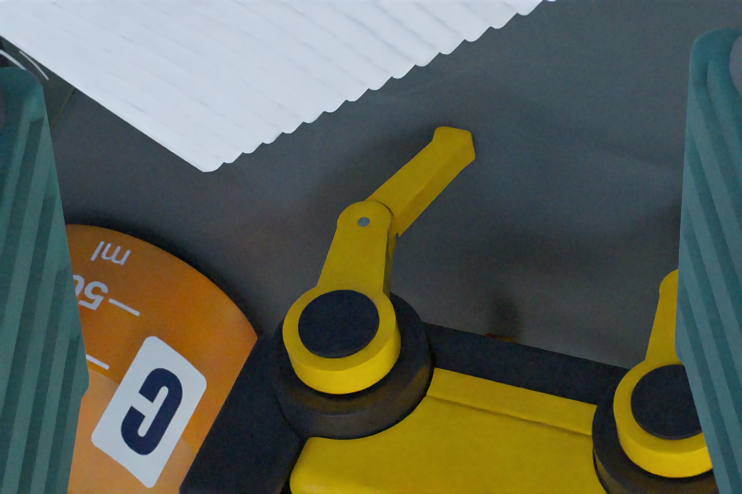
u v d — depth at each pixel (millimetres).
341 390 392
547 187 425
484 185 432
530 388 397
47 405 125
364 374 390
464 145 419
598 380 396
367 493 388
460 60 405
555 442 388
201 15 217
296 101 228
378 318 393
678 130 396
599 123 403
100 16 220
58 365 129
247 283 498
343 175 449
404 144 432
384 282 401
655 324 382
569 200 425
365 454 393
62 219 133
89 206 499
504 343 405
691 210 131
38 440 122
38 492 121
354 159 443
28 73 128
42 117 128
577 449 386
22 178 122
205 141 240
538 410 393
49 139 129
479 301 466
